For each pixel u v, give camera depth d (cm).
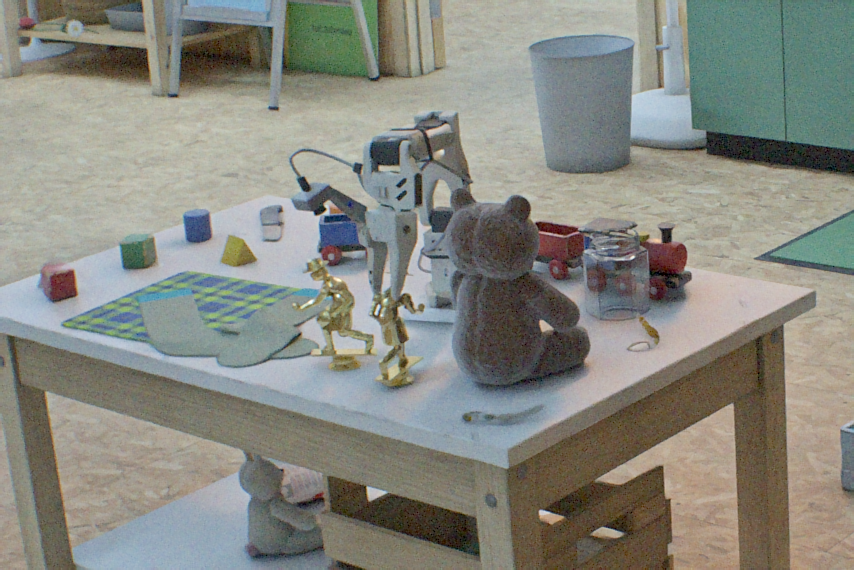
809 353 400.6
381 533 254.2
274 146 584.4
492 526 221.9
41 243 500.2
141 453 365.0
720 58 532.7
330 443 235.2
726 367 251.3
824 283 441.8
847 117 515.0
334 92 650.1
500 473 218.7
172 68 653.8
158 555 285.3
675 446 358.6
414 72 665.7
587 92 529.6
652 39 602.8
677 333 244.7
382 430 223.4
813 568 310.2
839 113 516.1
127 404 257.1
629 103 539.8
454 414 222.7
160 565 282.1
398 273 227.2
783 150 536.9
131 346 248.8
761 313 250.4
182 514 298.8
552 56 527.2
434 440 218.9
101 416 383.6
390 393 229.6
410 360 234.7
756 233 479.5
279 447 241.0
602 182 529.0
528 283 226.2
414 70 665.6
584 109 531.3
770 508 263.4
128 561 283.6
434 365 237.7
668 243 256.1
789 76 521.7
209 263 280.9
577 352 233.7
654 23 600.7
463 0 801.7
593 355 238.7
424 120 241.5
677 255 255.9
